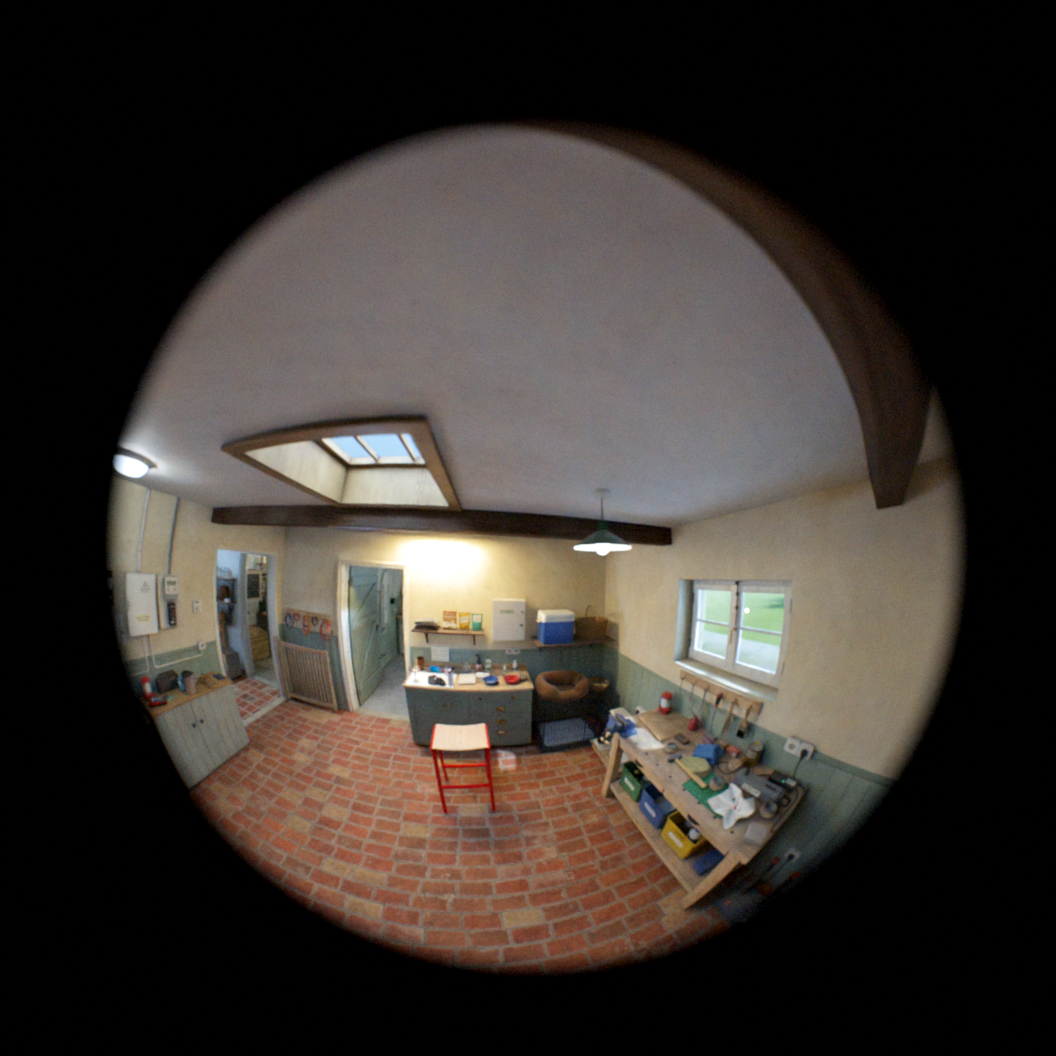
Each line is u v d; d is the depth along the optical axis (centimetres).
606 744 176.5
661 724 122.6
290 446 61.9
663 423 47.5
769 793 32.0
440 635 232.7
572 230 10.2
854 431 20.0
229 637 140.4
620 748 124.8
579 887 38.5
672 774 73.8
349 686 196.2
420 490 125.0
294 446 64.5
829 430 25.8
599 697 249.8
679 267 11.9
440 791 101.0
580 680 221.4
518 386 40.0
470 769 151.5
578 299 20.3
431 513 134.2
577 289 18.7
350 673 204.9
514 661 238.4
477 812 101.7
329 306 13.8
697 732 103.3
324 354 21.9
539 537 155.9
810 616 59.8
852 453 26.8
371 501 117.2
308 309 12.3
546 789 132.8
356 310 16.6
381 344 24.7
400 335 24.0
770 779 40.6
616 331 25.1
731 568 114.9
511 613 237.8
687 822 60.3
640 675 191.0
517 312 23.0
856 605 36.7
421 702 175.6
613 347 28.5
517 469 82.1
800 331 11.1
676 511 125.1
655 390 37.0
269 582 170.2
